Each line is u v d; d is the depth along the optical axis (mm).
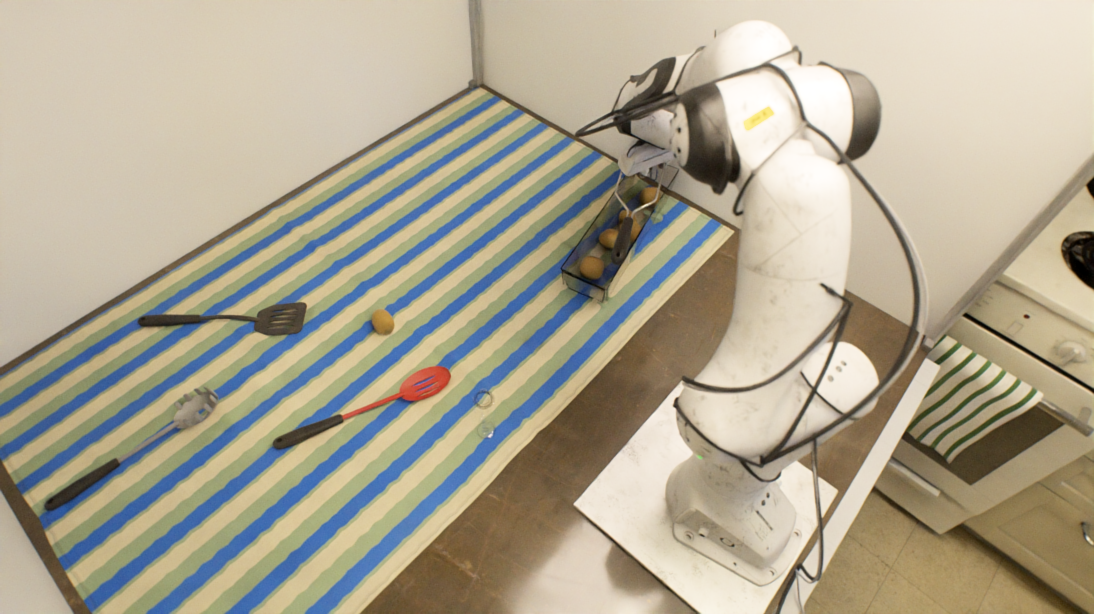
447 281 1302
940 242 1107
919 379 1184
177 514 996
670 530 988
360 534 984
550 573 956
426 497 1023
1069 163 898
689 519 960
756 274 641
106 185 1122
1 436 1069
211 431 1085
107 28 983
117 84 1042
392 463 1058
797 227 595
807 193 584
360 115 1491
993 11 854
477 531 992
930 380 1183
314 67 1320
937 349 1310
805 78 633
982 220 1034
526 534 991
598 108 1492
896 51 972
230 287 1281
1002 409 1279
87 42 973
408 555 967
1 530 898
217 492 1020
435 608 922
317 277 1301
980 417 1330
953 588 1697
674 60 847
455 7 1527
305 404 1122
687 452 1070
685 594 930
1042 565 1587
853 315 1271
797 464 1060
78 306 1209
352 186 1472
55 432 1076
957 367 1297
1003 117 923
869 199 1154
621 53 1347
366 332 1218
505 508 1016
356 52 1380
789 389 678
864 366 732
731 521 906
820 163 598
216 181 1293
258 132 1304
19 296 1110
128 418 1096
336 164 1520
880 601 1675
